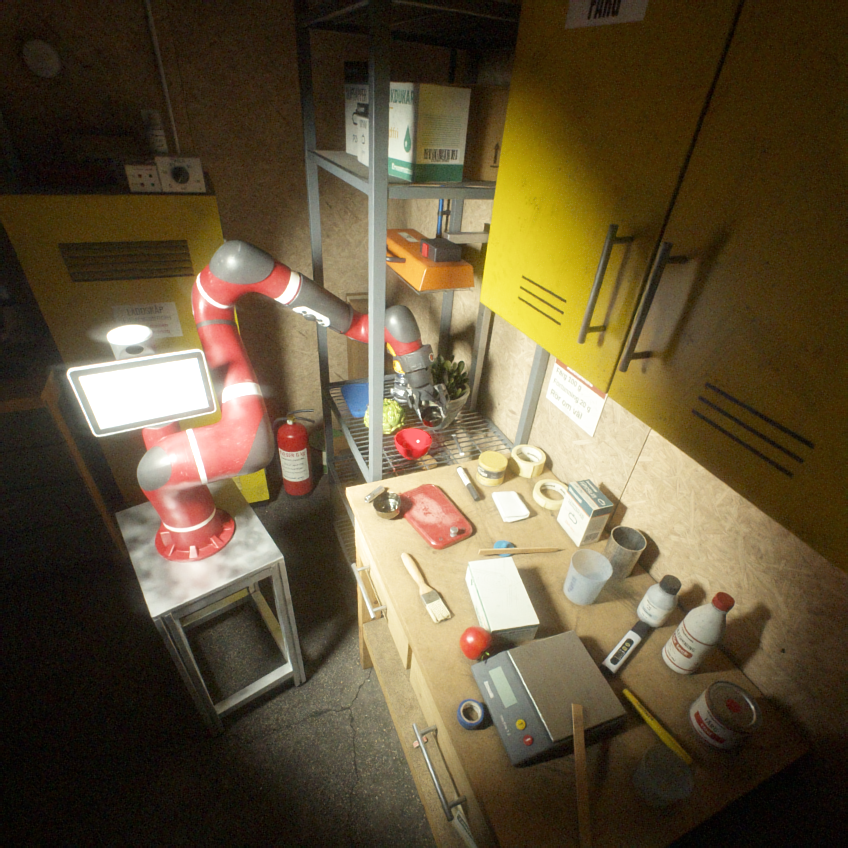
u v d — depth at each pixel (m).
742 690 0.815
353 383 1.807
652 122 0.578
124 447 1.911
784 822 0.908
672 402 0.631
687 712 0.857
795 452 0.500
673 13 0.528
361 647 1.716
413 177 0.943
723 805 0.743
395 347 1.309
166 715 1.613
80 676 1.694
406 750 1.329
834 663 0.771
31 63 1.484
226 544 1.309
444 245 1.177
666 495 1.028
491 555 1.123
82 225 1.440
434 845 1.386
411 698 1.411
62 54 1.526
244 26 1.661
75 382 0.937
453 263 1.179
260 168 1.931
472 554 1.122
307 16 1.056
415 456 1.421
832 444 0.466
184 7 1.575
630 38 0.583
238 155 1.876
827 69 0.412
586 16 0.636
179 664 1.265
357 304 2.256
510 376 1.515
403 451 1.413
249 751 1.546
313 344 2.483
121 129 1.693
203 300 1.143
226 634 1.868
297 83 1.814
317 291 1.210
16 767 1.458
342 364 2.621
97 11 1.500
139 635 1.836
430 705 0.919
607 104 0.634
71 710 1.601
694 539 0.981
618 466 1.146
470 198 0.960
